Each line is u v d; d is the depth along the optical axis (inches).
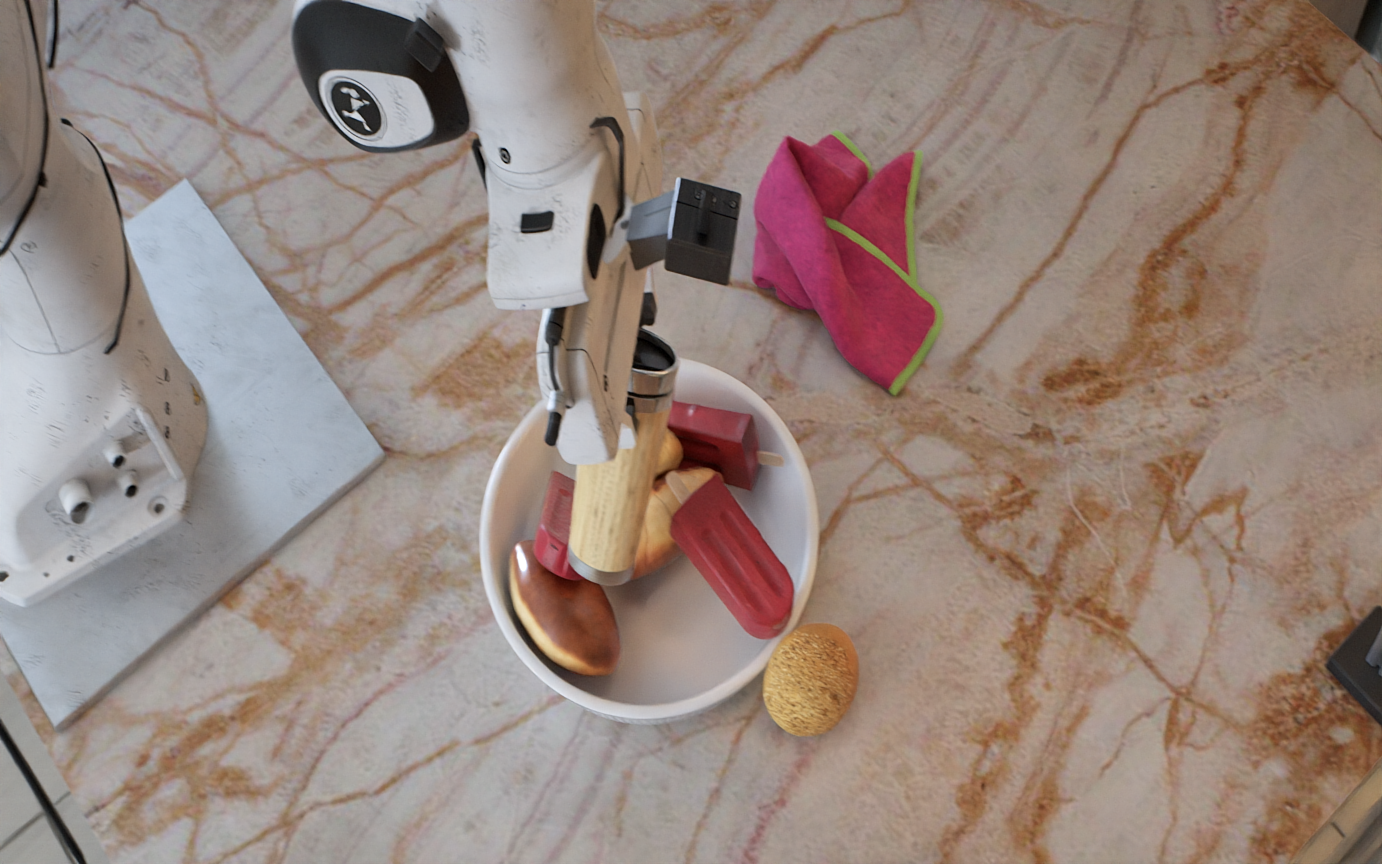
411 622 50.37
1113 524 50.71
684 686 48.81
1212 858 46.45
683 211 38.65
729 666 49.01
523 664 49.67
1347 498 50.74
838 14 59.21
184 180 56.99
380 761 48.63
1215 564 50.04
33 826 84.04
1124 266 54.44
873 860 46.83
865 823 47.27
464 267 55.51
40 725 49.53
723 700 47.63
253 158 57.71
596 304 38.43
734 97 57.91
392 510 51.94
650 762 48.27
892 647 49.40
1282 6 58.52
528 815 47.78
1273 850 46.47
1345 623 49.10
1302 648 48.85
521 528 50.81
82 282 45.78
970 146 56.65
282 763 48.73
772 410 50.28
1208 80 57.35
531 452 50.81
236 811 48.19
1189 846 46.62
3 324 47.05
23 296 45.35
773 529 50.67
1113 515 50.84
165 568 51.04
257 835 47.88
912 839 47.03
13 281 44.86
